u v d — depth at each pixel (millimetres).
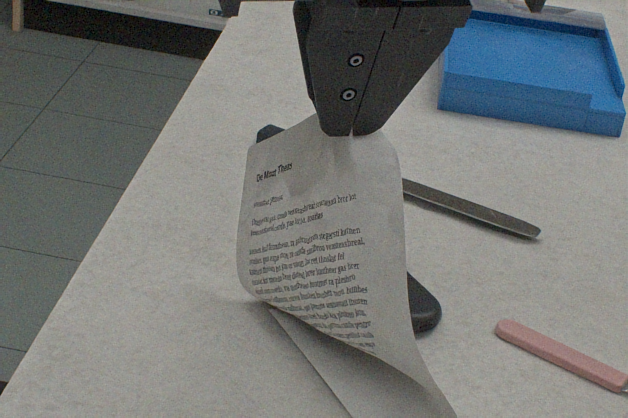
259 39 1045
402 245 584
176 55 3339
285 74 989
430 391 602
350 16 534
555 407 653
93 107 3004
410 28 550
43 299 2287
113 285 701
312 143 638
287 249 650
